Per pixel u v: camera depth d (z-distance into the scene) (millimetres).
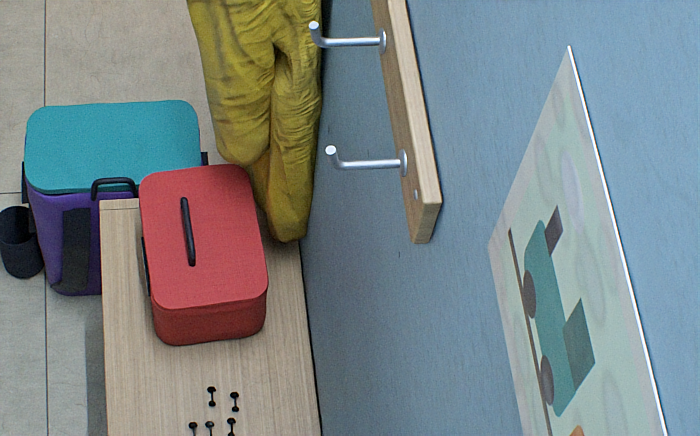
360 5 1261
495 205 799
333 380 1635
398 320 1155
